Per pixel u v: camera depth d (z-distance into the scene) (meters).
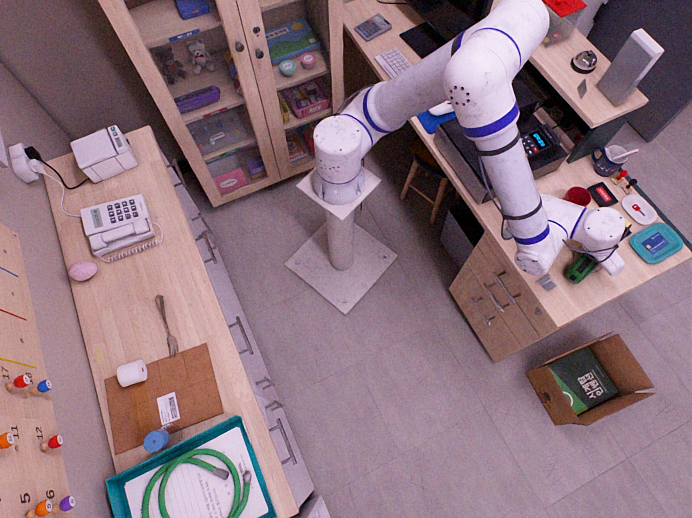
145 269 1.389
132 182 1.524
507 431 1.985
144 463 1.065
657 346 2.141
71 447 1.021
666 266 1.494
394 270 2.310
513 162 1.025
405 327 2.184
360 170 1.576
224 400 1.225
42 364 0.993
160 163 1.557
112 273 1.384
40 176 1.520
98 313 1.331
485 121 0.942
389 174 2.560
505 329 1.806
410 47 1.921
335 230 1.887
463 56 0.892
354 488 1.894
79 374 1.195
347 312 2.204
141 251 1.415
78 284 1.370
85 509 0.974
